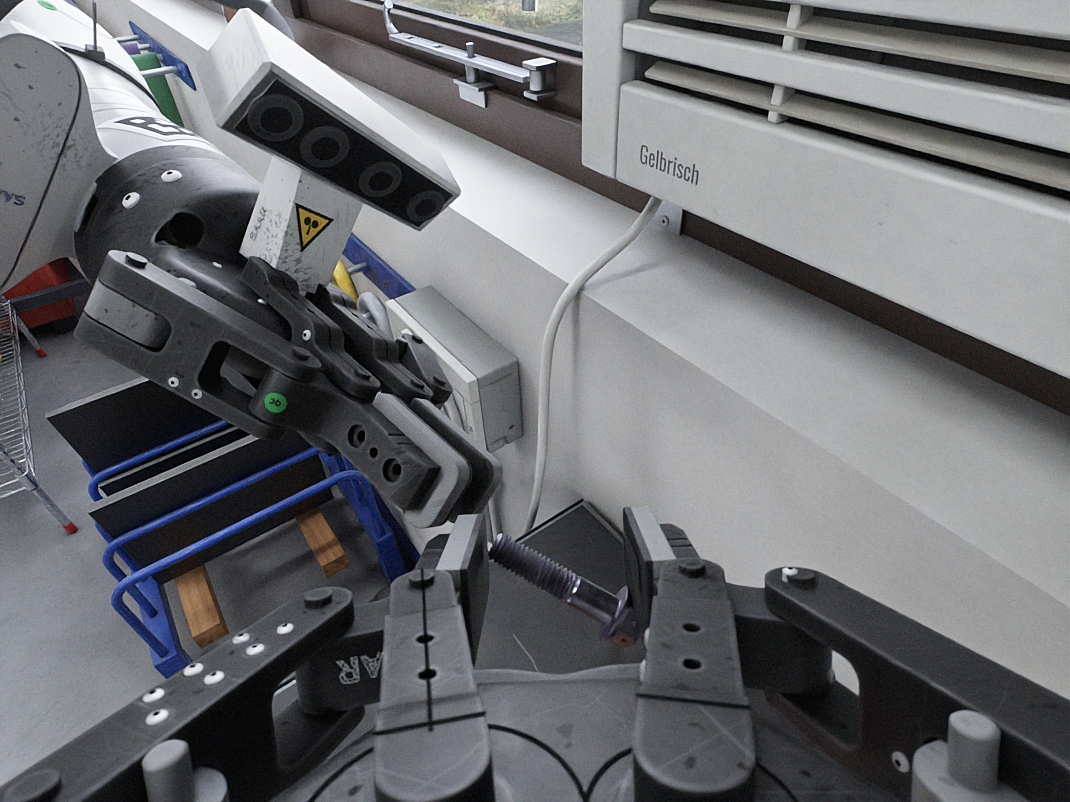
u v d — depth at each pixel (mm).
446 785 58
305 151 186
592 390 404
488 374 467
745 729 63
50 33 279
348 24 746
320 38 805
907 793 86
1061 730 71
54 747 1111
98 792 70
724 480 328
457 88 576
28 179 199
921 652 87
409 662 83
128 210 202
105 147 220
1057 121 175
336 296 216
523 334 453
